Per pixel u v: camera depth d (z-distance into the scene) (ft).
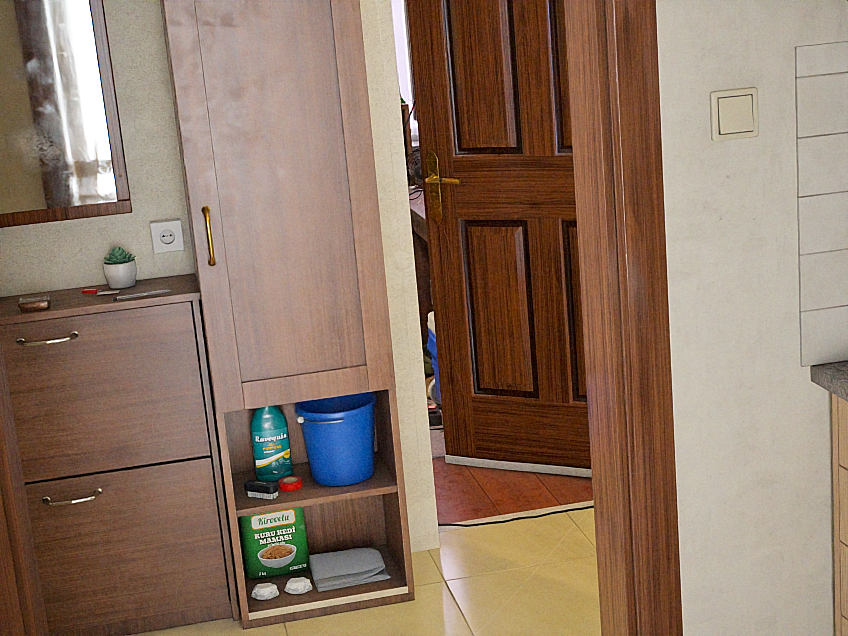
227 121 10.726
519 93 13.796
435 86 14.207
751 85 7.439
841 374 7.665
